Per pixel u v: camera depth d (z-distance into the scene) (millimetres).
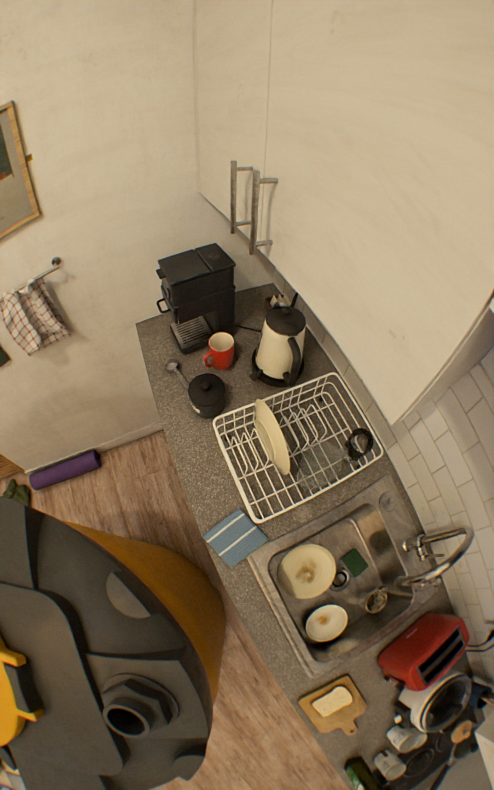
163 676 297
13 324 688
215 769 475
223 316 942
